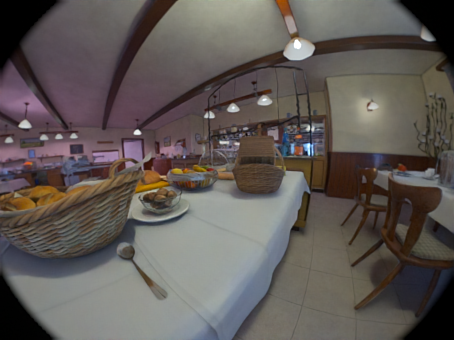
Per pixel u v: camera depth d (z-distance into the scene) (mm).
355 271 543
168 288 111
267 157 393
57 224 85
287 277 665
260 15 748
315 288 525
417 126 923
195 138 4532
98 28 522
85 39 567
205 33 1025
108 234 160
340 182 1980
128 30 721
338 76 1612
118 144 4792
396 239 327
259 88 2562
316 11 549
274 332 311
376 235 816
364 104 1477
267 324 362
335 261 699
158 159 5134
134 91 2172
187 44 1185
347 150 1841
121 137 4862
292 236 1136
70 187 237
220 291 113
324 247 889
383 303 233
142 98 2580
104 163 4361
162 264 150
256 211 337
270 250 203
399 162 1246
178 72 1823
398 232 344
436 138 655
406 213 947
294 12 636
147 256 161
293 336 269
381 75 1106
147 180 617
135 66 1408
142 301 85
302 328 299
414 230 212
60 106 1617
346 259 682
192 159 2322
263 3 588
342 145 1883
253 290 157
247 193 505
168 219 294
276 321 371
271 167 406
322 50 1029
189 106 3550
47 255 75
